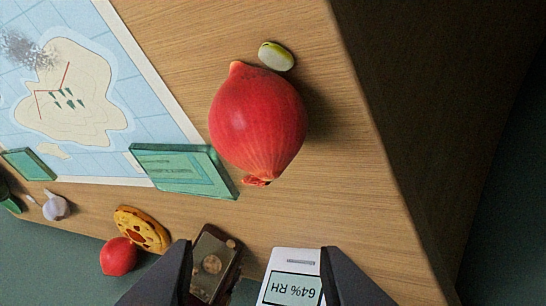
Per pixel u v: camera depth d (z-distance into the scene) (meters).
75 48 0.455
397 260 0.427
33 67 0.536
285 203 0.458
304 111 0.308
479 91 0.535
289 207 0.459
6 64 0.570
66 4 0.410
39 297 0.959
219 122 0.316
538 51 0.688
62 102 0.562
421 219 0.392
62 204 0.845
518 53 0.619
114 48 0.418
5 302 1.023
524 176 0.566
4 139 0.799
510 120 0.628
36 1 0.433
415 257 0.409
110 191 0.705
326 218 0.438
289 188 0.434
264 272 0.612
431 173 0.447
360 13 0.334
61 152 0.692
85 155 0.648
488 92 0.557
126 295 0.158
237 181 0.476
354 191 0.386
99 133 0.569
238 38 0.330
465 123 0.510
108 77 0.461
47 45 0.481
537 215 0.530
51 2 0.421
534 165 0.570
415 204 0.382
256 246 0.566
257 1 0.298
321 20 0.283
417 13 0.406
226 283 0.554
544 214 0.528
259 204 0.487
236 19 0.318
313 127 0.356
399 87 0.388
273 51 0.309
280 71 0.332
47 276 0.998
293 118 0.300
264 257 0.577
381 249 0.427
